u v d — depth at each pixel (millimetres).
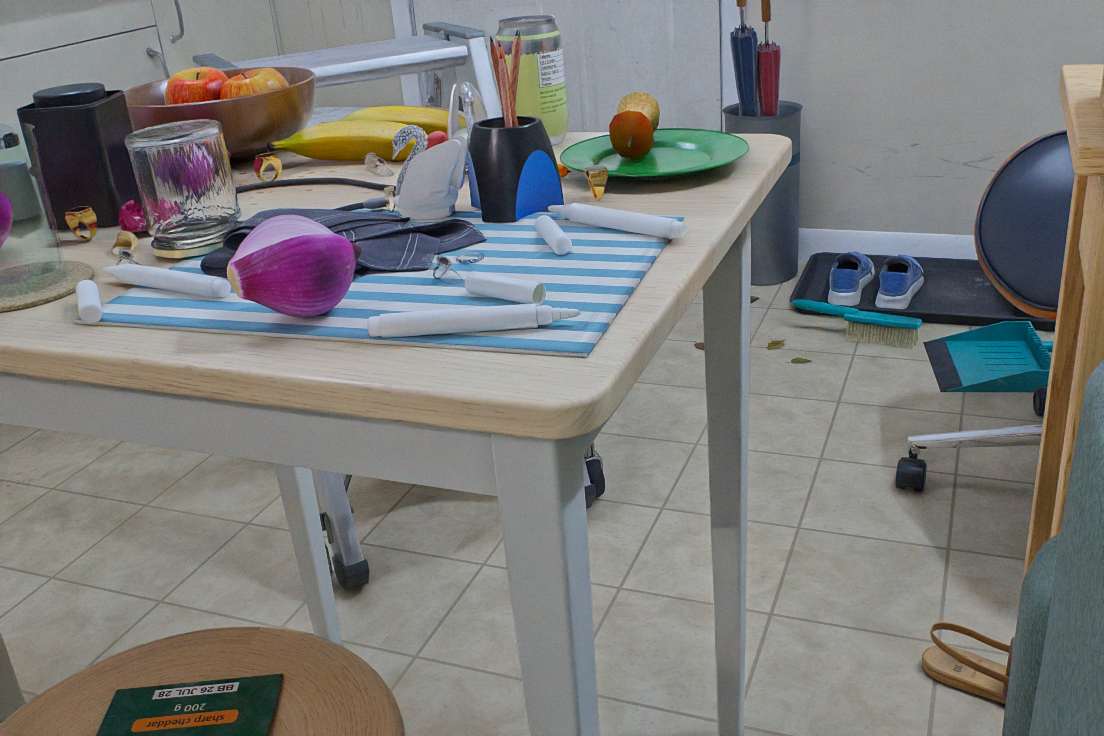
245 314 695
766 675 1411
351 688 776
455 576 1669
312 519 1428
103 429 758
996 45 2469
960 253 2684
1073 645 427
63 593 1709
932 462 1864
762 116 2516
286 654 818
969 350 2253
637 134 955
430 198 843
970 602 1513
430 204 848
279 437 696
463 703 1409
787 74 2672
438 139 959
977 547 1630
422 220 859
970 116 2554
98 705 782
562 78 1049
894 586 1560
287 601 1644
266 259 638
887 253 2753
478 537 1764
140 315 709
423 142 845
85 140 891
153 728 751
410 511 1854
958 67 2519
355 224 794
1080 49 2408
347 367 609
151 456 2117
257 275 640
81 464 2109
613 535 1738
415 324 630
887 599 1534
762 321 2491
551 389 562
